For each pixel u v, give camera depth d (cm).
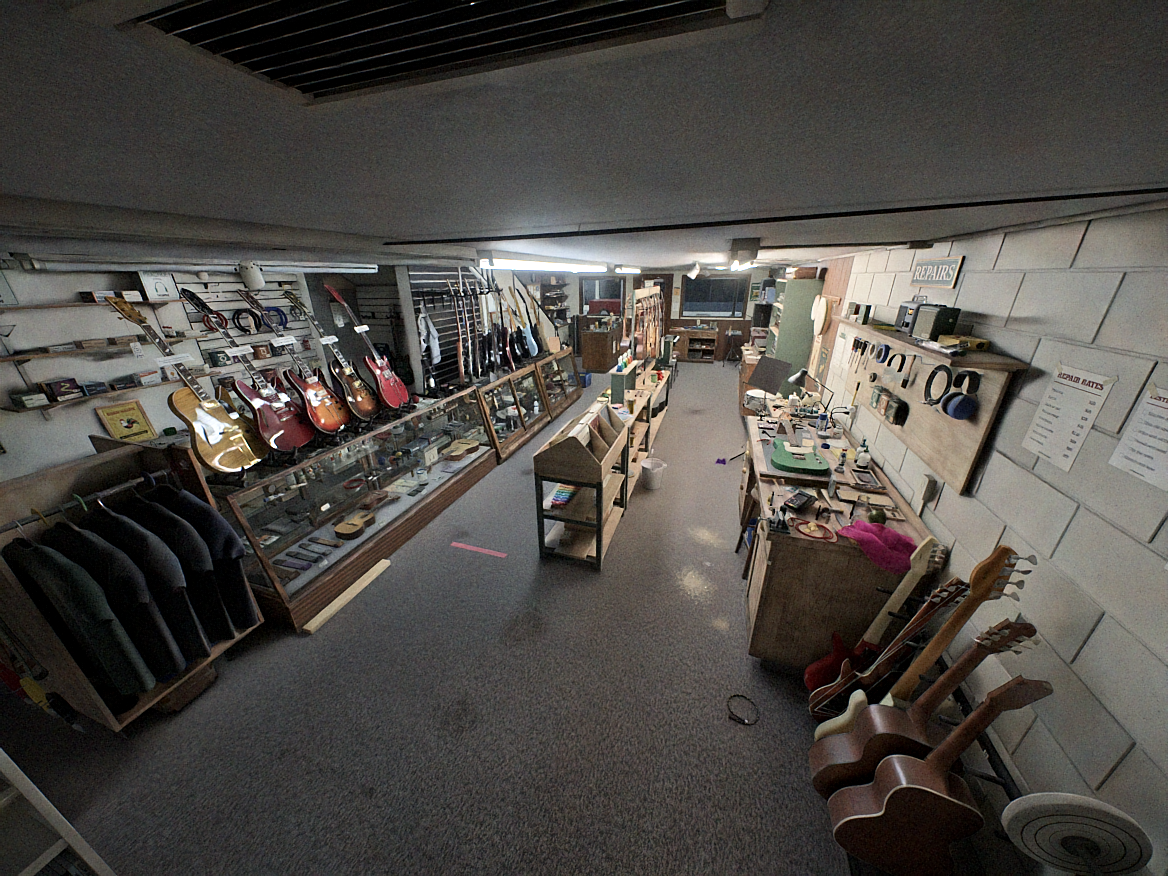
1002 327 150.7
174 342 314.5
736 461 466.2
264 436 236.5
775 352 458.7
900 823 127.7
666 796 166.9
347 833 157.1
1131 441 100.1
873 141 47.9
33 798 93.2
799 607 199.1
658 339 547.4
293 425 256.8
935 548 153.2
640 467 432.6
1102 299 112.2
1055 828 75.3
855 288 320.5
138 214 85.7
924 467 191.8
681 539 329.6
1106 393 107.8
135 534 157.5
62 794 170.5
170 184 63.6
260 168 55.4
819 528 190.1
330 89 31.7
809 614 198.8
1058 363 123.8
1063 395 120.8
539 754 182.2
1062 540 116.3
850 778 145.2
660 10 23.1
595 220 110.9
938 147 50.6
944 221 124.5
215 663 228.2
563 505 293.3
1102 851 73.8
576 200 81.7
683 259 380.0
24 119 37.9
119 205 79.8
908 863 132.7
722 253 286.5
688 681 214.1
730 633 242.4
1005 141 48.6
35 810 95.5
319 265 273.0
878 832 132.0
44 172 55.8
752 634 214.5
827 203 89.6
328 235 126.9
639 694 207.8
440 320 423.8
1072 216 113.7
